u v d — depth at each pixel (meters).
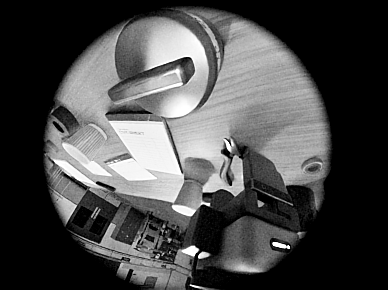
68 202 4.453
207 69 0.066
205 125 0.164
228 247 0.075
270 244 0.064
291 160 0.163
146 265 7.238
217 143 0.182
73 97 0.195
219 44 0.079
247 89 0.117
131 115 0.177
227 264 0.068
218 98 0.133
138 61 0.068
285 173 0.185
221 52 0.085
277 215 0.083
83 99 0.192
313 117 0.112
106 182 0.568
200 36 0.056
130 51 0.066
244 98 0.124
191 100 0.081
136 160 0.279
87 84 0.166
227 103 0.134
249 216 0.079
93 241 5.040
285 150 0.155
